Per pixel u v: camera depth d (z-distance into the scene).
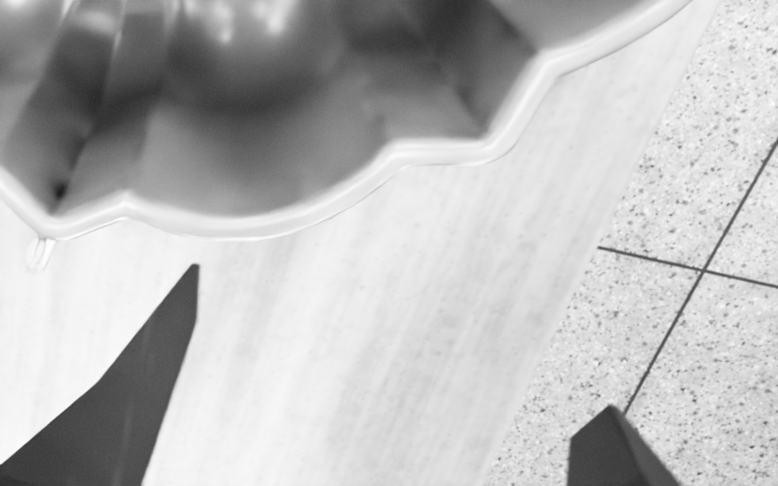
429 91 0.249
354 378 0.366
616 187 0.325
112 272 0.360
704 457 1.318
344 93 0.264
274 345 0.364
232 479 0.392
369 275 0.348
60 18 0.302
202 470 0.392
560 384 1.298
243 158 0.265
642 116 0.314
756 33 1.094
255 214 0.240
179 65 0.298
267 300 0.357
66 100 0.289
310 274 0.350
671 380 1.277
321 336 0.360
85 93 0.298
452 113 0.238
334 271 0.349
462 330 0.353
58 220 0.247
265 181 0.252
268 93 0.291
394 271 0.346
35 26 0.303
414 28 0.282
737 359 1.255
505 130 0.222
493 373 0.358
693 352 1.258
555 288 0.342
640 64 0.308
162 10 0.302
